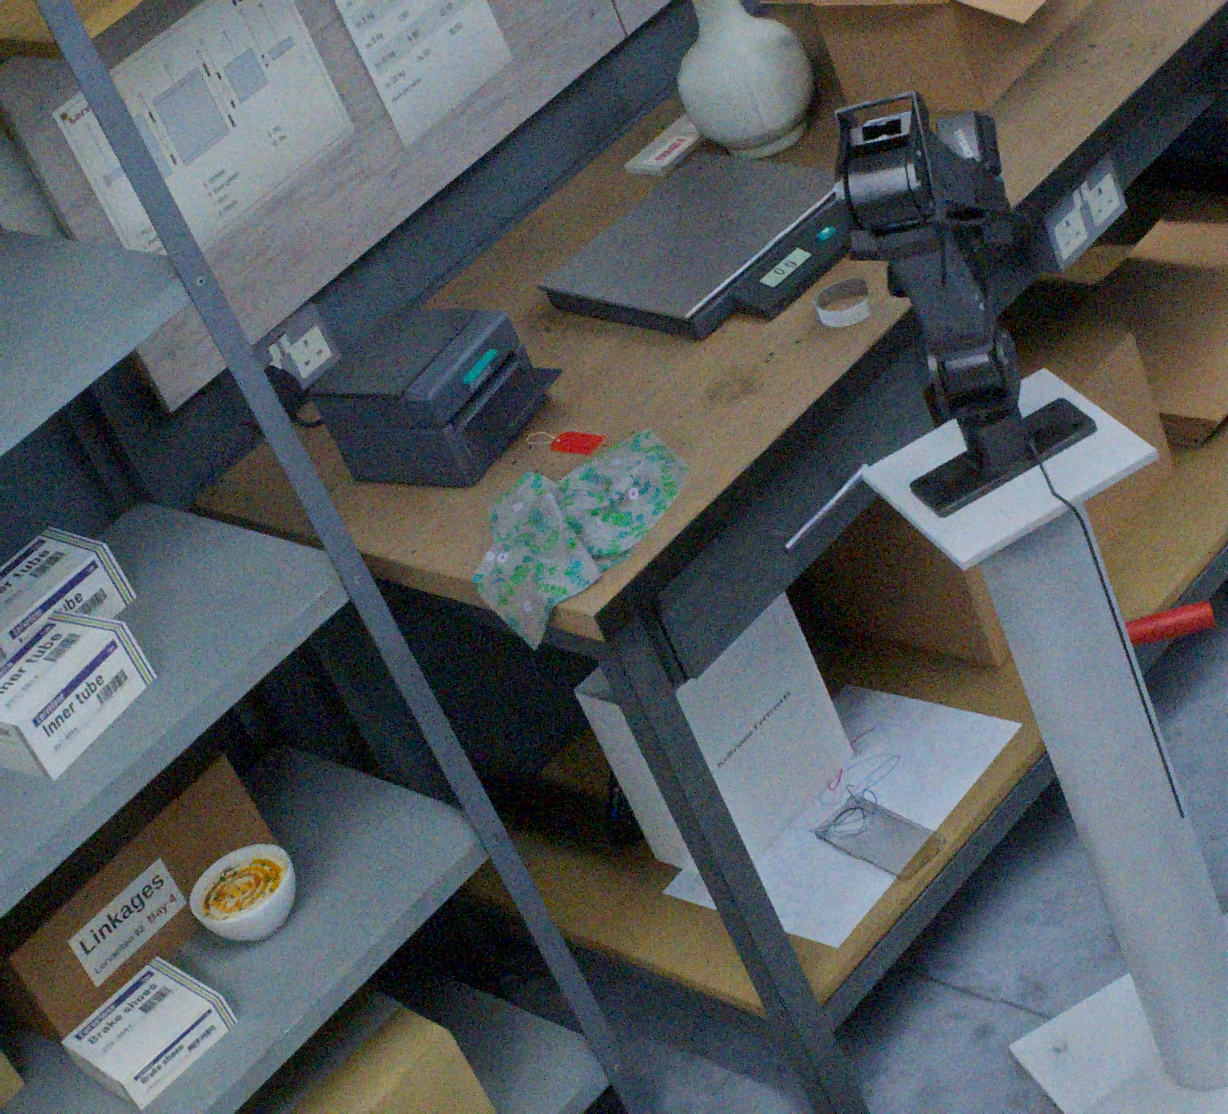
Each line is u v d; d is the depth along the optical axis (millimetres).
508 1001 3850
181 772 3284
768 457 3016
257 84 3339
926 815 3493
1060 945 3539
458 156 3577
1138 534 3796
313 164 3420
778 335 3196
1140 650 3636
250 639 2991
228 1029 3123
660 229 3425
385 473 3242
